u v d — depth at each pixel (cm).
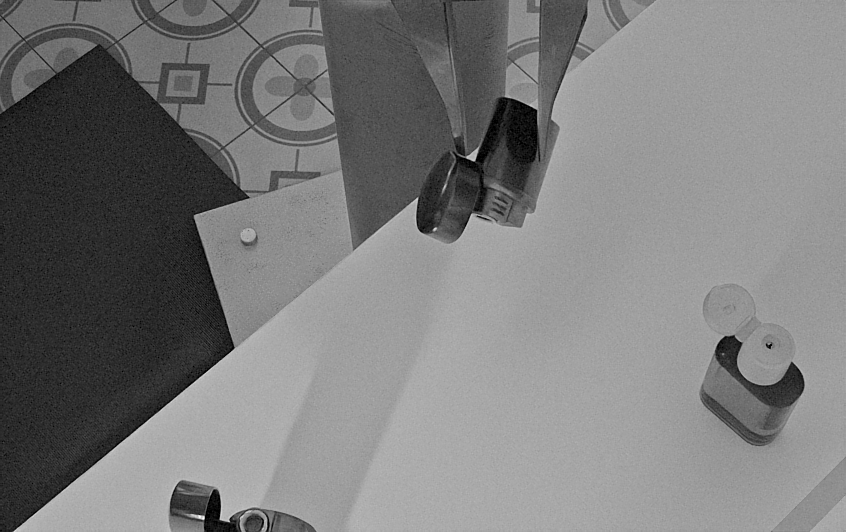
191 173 168.7
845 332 74.8
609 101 81.3
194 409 74.1
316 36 176.9
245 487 72.2
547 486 71.7
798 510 70.8
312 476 72.3
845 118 80.4
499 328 75.5
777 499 71.1
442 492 71.8
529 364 74.6
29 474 153.1
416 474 72.2
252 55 176.0
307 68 174.9
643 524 70.7
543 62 67.3
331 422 73.5
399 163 116.7
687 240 77.4
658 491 71.4
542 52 66.9
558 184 79.1
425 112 109.9
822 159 79.3
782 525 70.5
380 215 125.9
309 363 75.0
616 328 75.3
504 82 115.9
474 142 116.6
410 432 73.2
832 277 76.2
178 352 158.8
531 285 76.5
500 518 71.1
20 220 166.6
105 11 179.5
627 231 77.7
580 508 71.2
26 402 156.7
